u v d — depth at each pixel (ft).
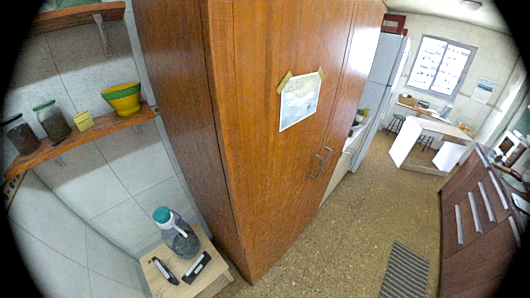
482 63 5.193
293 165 1.478
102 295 1.180
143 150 2.049
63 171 1.320
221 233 2.340
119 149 1.788
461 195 3.951
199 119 0.840
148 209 2.475
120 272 1.828
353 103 2.166
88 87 1.266
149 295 2.159
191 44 0.572
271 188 1.348
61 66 0.988
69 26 0.859
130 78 1.562
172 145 2.180
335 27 0.966
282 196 1.645
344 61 1.320
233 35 0.522
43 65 0.855
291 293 3.287
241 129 0.775
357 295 3.147
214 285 3.230
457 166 7.335
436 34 6.341
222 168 0.894
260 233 1.692
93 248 1.553
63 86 1.072
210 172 1.132
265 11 0.556
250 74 0.661
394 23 7.661
